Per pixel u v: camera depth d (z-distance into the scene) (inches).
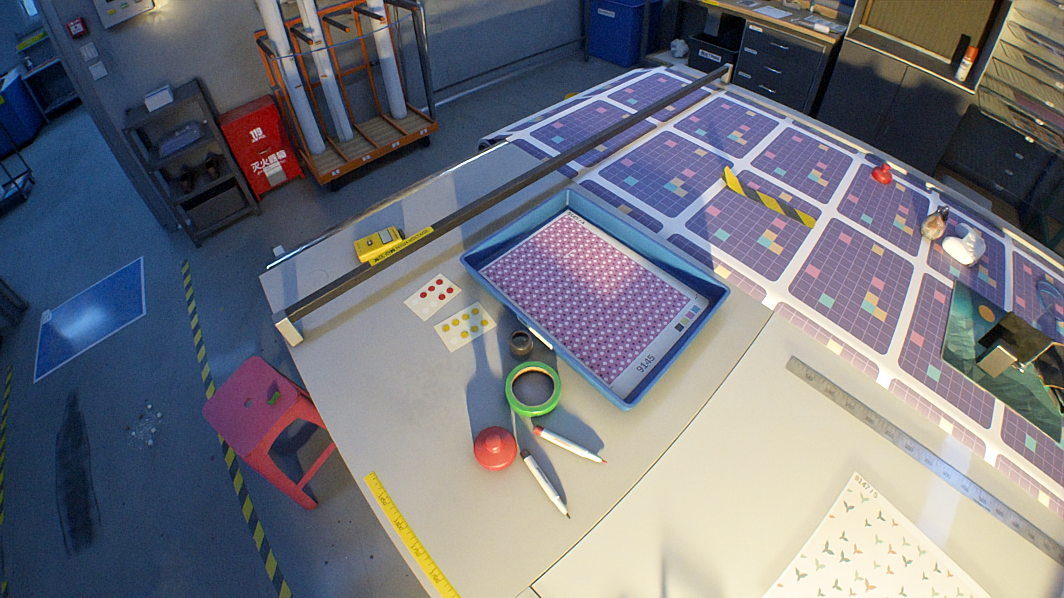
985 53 65.85
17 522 36.24
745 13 105.01
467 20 126.62
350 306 34.77
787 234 38.78
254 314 74.87
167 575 38.10
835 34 92.18
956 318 28.76
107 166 124.50
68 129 160.46
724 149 50.33
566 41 160.48
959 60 76.98
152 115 69.65
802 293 33.28
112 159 128.21
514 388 28.93
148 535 41.82
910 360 26.83
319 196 102.25
